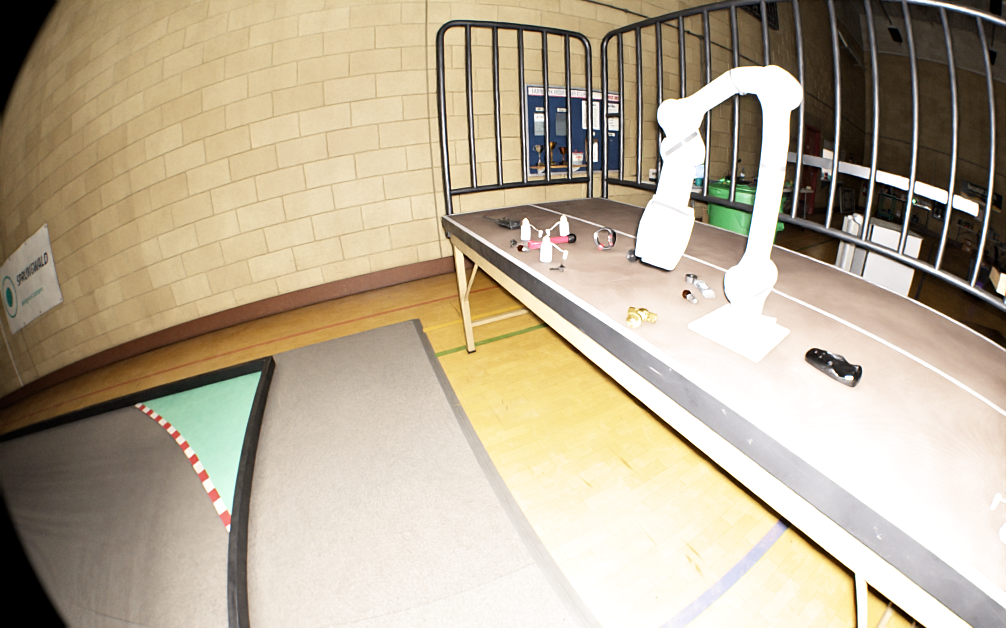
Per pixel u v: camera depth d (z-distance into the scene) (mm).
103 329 1543
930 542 173
